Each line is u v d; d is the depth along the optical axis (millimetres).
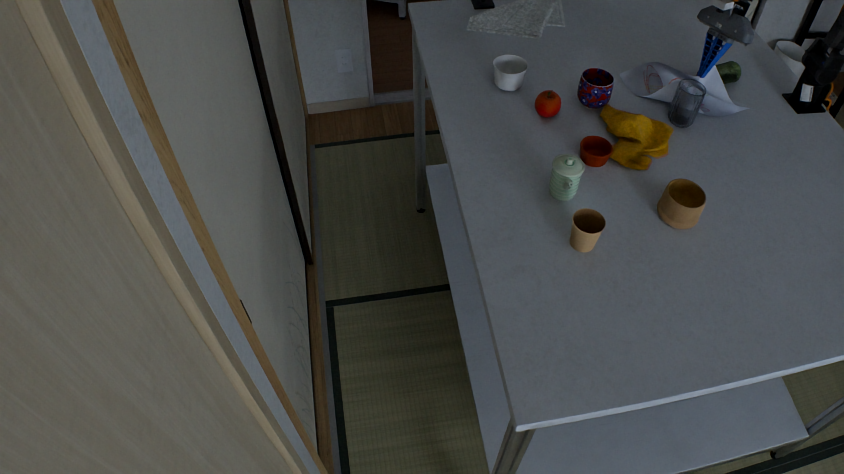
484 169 1197
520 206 1132
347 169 2482
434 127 2655
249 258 1134
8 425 265
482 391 1594
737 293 996
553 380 897
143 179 498
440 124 1289
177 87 767
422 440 1733
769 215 1116
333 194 2389
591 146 1227
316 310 2029
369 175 2458
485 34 1532
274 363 1234
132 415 426
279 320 1387
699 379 890
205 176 873
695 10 1654
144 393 458
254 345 876
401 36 3157
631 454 1466
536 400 876
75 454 327
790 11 2659
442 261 2169
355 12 2356
